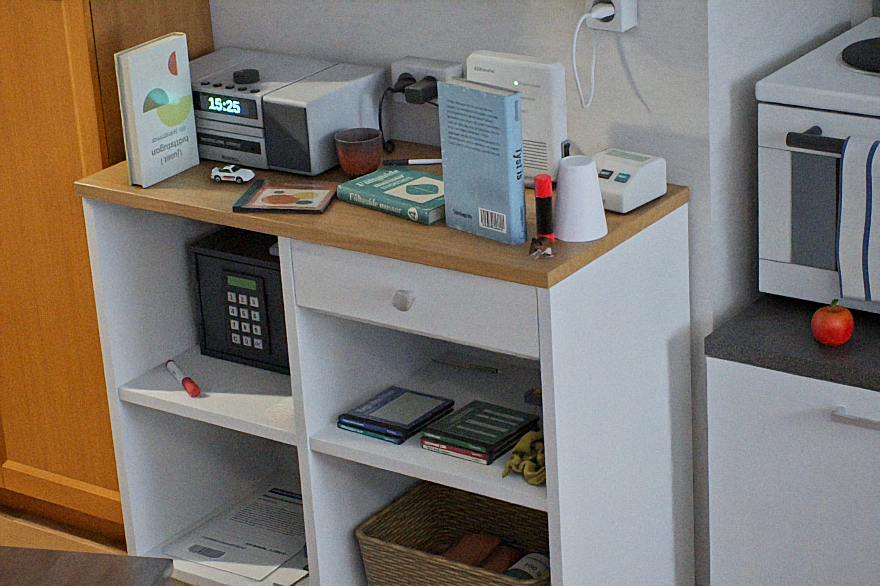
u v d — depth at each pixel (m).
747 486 3.358
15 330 3.911
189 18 3.738
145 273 3.672
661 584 3.495
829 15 3.568
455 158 3.177
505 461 3.319
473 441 3.319
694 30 3.250
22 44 3.647
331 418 3.482
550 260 3.083
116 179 3.530
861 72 3.278
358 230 3.243
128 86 3.425
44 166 3.719
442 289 3.173
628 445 3.325
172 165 3.525
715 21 3.251
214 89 3.518
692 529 3.553
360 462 3.393
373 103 3.555
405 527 3.655
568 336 3.121
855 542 3.278
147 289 3.683
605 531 3.311
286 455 4.040
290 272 3.335
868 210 3.158
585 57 3.378
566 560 3.228
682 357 3.421
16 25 3.640
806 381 3.230
